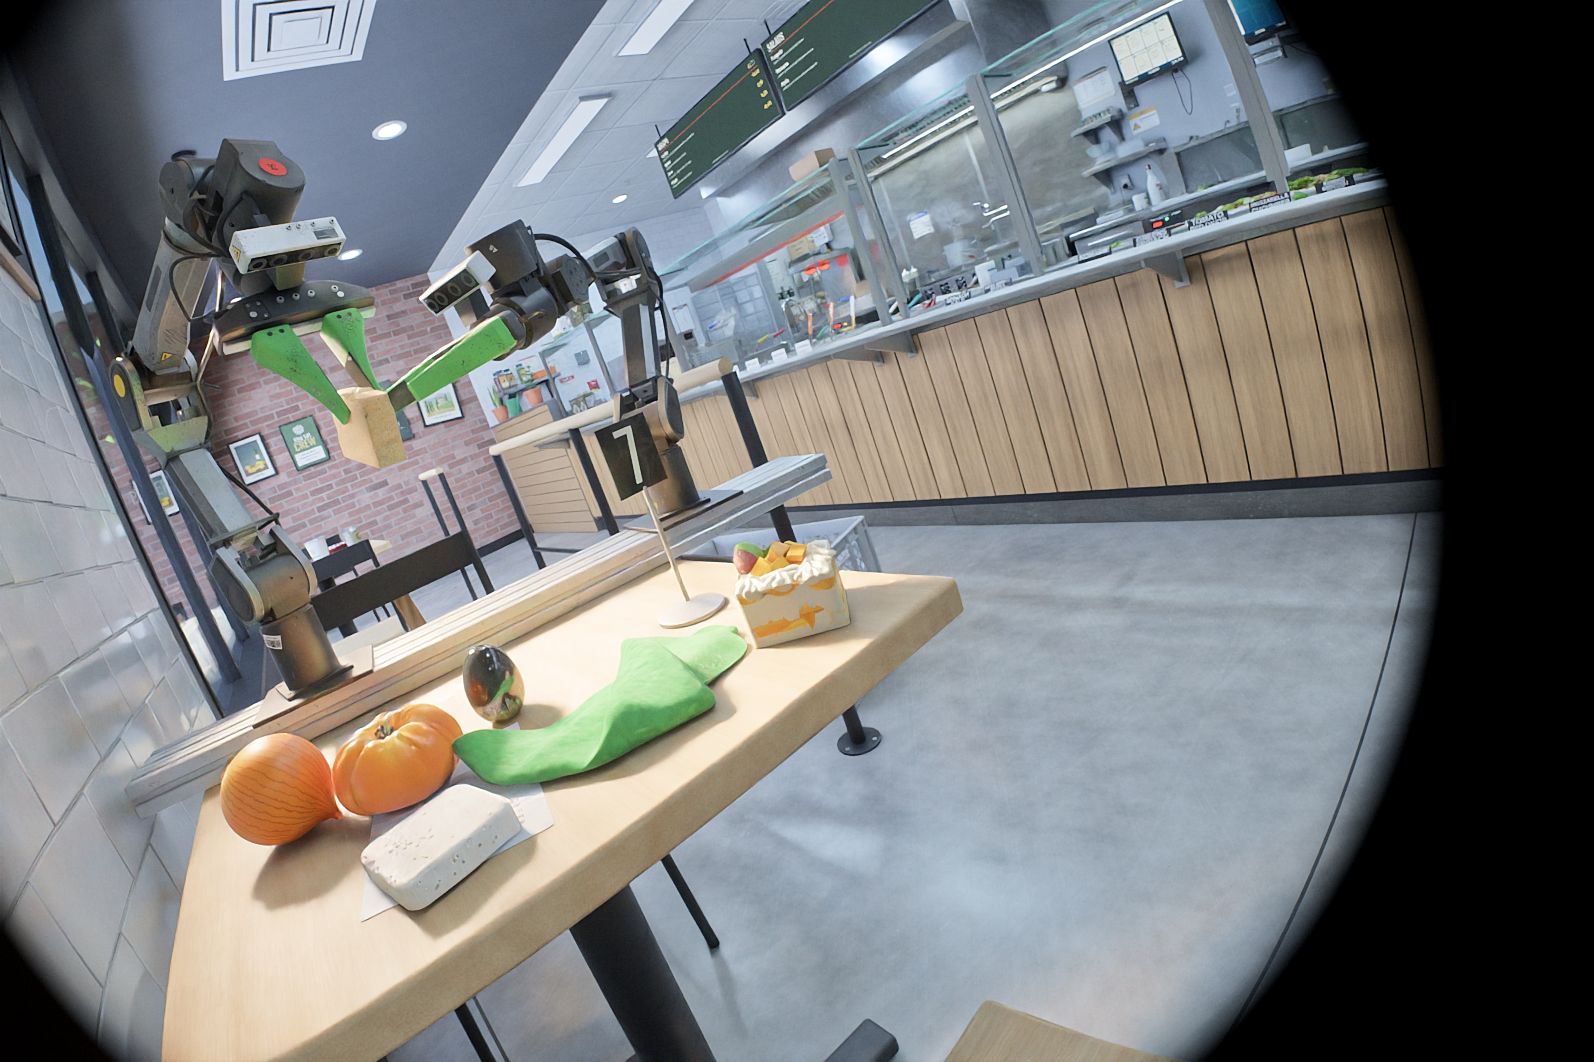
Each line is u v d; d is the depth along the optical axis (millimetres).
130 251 3510
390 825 474
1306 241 1435
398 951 335
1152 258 1616
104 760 660
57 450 1002
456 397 6581
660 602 744
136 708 855
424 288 6516
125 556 1187
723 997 1067
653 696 470
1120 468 2065
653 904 1347
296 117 3008
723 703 476
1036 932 957
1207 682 1304
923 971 975
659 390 930
